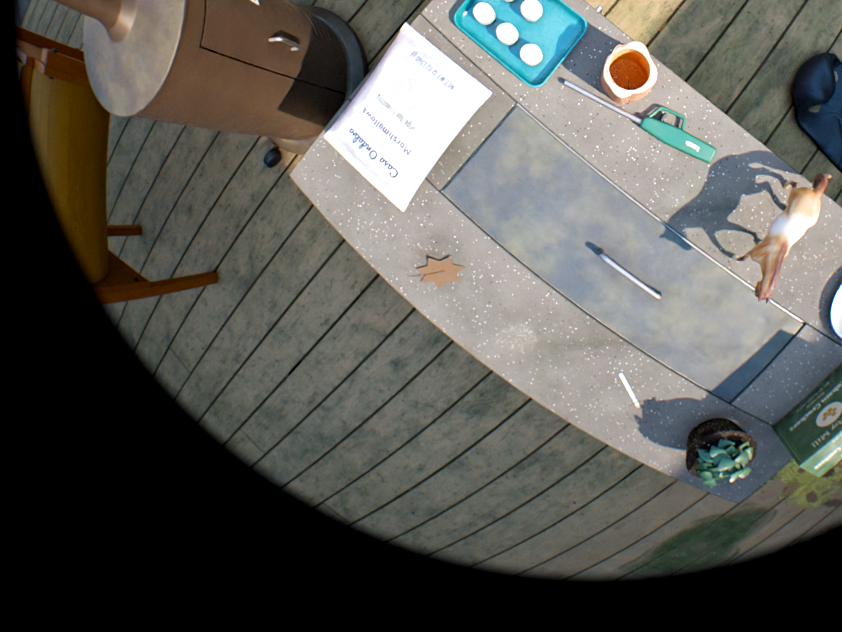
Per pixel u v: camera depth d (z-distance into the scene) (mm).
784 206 803
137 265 1255
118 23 653
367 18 1537
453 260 783
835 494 1031
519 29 886
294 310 1272
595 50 879
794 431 616
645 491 1098
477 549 983
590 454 1153
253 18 953
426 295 764
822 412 612
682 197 812
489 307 761
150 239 1297
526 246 792
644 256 787
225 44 837
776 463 647
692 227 798
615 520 1053
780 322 744
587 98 858
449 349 1262
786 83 1474
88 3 570
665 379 720
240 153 1413
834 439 527
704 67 1491
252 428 1093
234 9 882
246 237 1334
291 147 1373
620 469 1132
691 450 610
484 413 1198
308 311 1275
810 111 1451
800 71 1448
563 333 748
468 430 1175
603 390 715
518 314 758
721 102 1463
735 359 728
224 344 1203
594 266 783
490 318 755
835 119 1433
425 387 1219
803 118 1433
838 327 721
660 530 1031
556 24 888
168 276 1260
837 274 763
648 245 792
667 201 810
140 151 1397
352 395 1192
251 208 1364
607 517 1059
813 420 609
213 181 1381
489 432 1179
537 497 1090
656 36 1518
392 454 1127
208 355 1178
